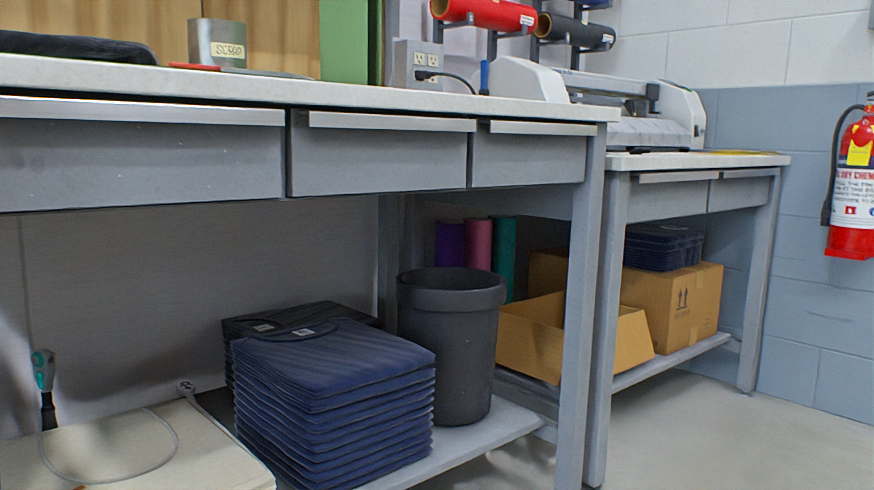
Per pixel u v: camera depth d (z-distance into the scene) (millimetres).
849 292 1906
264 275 1697
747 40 2048
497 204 1632
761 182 1912
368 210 1899
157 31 1396
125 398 1499
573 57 2345
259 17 1549
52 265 1354
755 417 1939
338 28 1130
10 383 1334
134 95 693
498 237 2008
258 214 1659
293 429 1102
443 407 1362
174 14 1415
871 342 1876
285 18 1595
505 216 2076
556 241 2561
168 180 731
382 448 1175
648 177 1404
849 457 1705
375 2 1012
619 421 1888
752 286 2036
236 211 1616
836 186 1803
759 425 1885
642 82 2116
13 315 1319
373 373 1125
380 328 1566
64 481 1009
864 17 1807
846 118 1865
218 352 1641
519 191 1573
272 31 1577
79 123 661
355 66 1050
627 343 1719
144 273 1485
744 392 2104
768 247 1997
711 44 2134
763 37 2011
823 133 1913
